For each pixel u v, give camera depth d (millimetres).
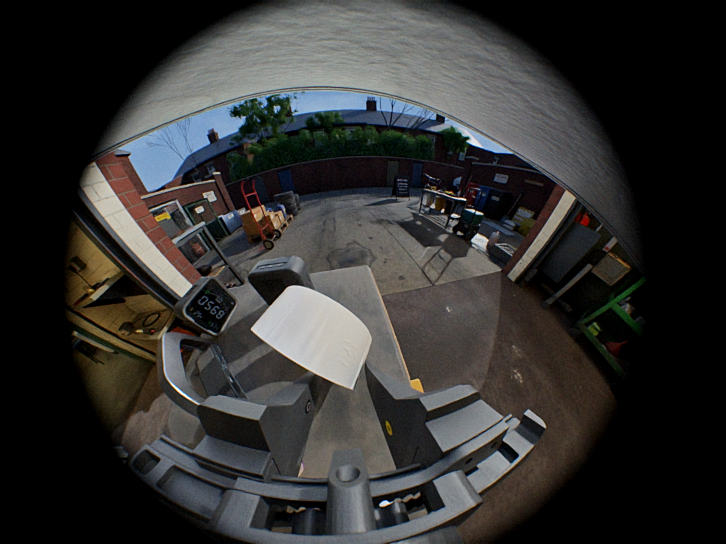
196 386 106
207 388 96
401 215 2867
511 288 1084
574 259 514
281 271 151
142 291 336
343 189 7756
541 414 310
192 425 71
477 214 1614
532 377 478
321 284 251
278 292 177
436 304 1050
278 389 123
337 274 269
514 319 823
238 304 221
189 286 557
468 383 587
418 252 1655
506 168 2401
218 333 165
